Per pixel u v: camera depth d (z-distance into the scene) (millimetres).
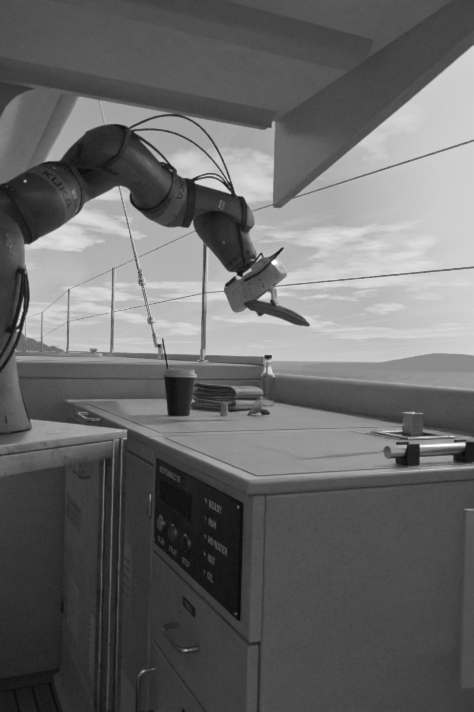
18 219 1377
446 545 1036
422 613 1018
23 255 1280
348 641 962
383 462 1060
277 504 911
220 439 1295
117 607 1337
